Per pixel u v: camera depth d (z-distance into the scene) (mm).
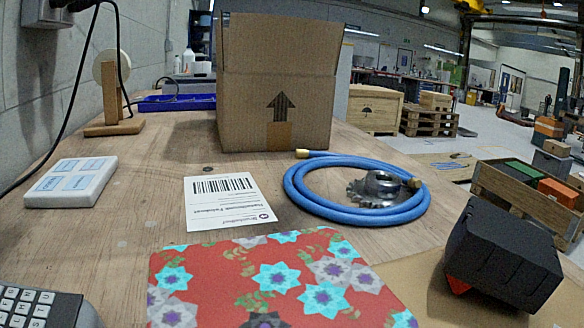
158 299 196
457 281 210
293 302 213
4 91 294
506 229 204
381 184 374
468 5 11626
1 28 247
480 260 192
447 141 4382
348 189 414
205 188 389
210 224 309
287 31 472
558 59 11048
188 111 871
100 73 554
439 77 14557
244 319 192
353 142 662
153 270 226
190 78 1086
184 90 1095
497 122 7430
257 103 514
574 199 1804
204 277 229
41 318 101
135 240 264
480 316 191
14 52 305
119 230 274
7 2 242
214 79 1119
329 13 11563
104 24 771
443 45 13965
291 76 515
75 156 455
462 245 198
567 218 1488
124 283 205
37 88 412
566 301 180
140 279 214
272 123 536
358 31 11753
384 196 378
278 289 226
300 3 11034
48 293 118
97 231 264
